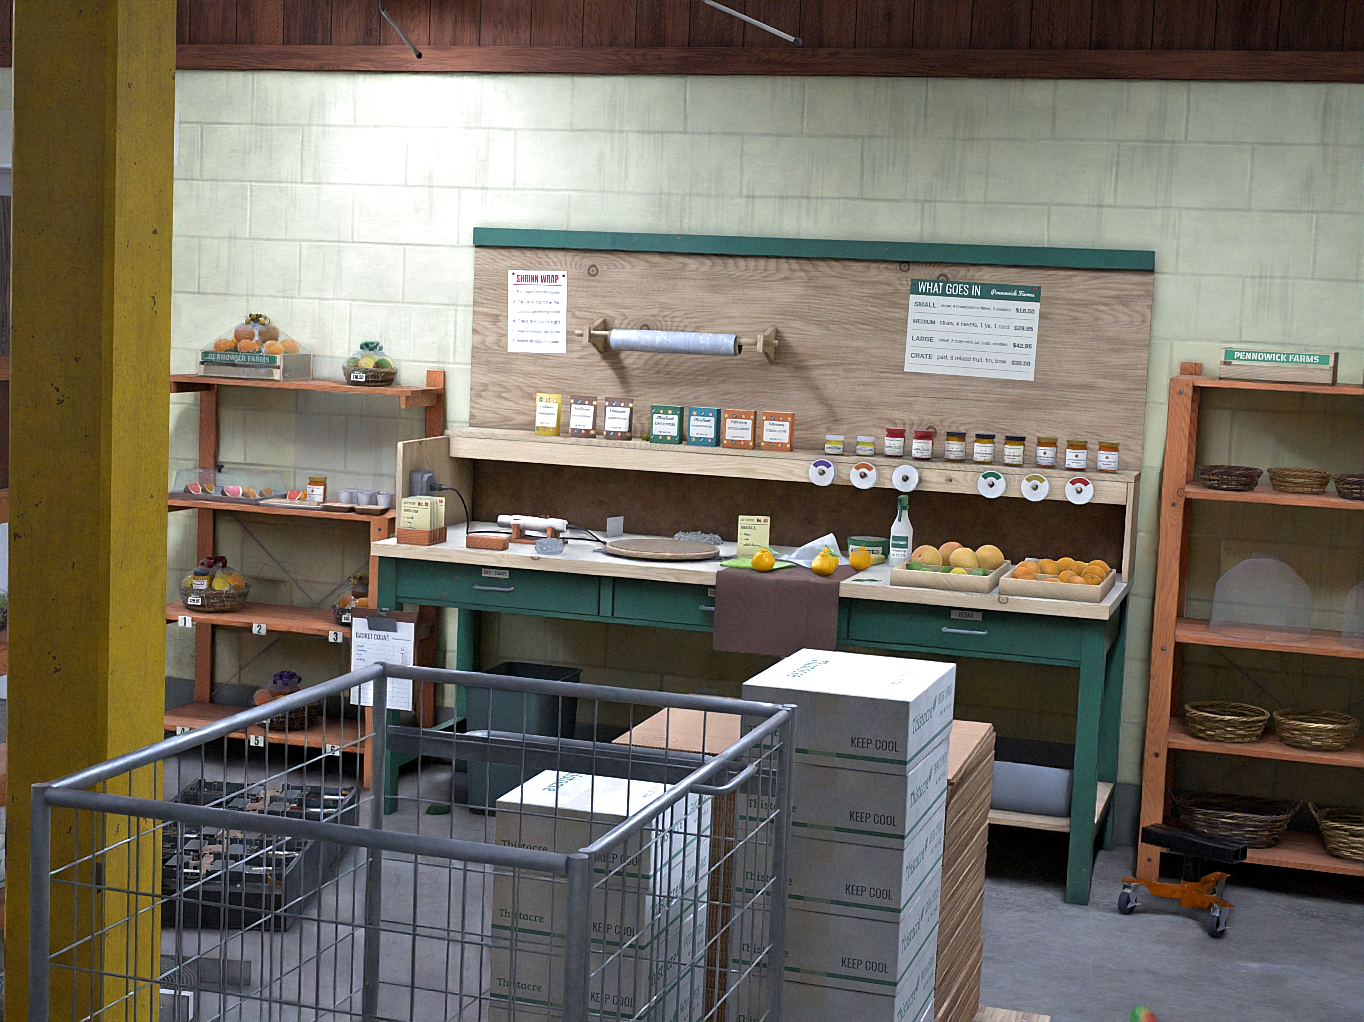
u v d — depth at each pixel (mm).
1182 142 6316
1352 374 6223
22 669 3284
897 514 6676
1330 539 6283
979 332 6540
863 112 6609
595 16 6919
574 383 6974
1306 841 6240
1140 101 6344
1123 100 6359
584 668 7069
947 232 6560
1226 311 6319
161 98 3275
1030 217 6476
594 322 6933
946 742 3824
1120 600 6069
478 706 6537
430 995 4909
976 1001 4556
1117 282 6396
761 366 6769
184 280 7414
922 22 6587
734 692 6911
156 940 3445
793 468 6549
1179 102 6309
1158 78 6302
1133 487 6230
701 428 6681
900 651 6724
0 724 7582
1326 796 6353
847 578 6083
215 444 7413
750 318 6766
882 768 3489
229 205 7333
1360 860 6023
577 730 7096
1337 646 5972
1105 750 6464
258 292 7327
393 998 4878
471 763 6571
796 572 6166
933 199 6565
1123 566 6259
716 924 4184
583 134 6905
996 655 5906
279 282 7298
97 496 3214
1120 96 6361
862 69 6576
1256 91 6238
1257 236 6273
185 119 7357
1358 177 6170
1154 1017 4785
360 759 7278
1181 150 6319
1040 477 6269
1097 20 6420
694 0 6810
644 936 3653
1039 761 6344
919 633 5967
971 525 6605
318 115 7196
